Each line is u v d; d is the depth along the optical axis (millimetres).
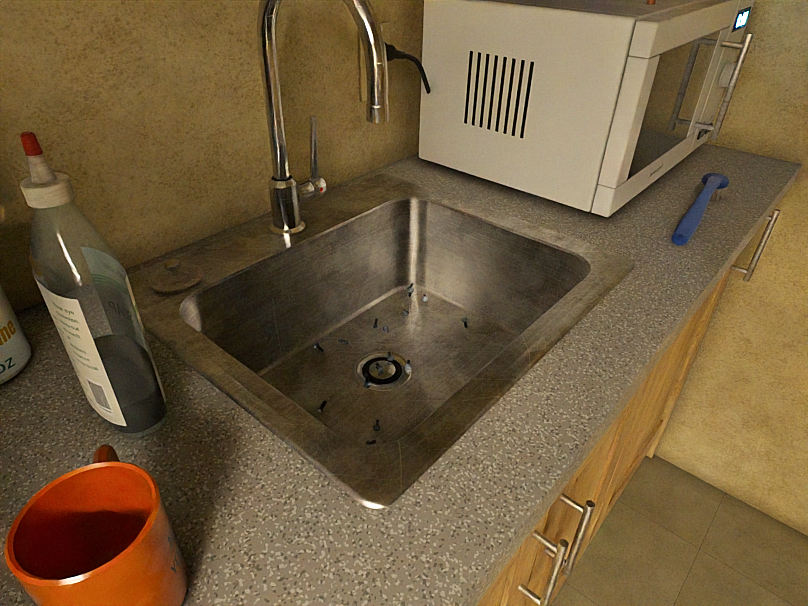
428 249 982
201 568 408
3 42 555
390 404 782
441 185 994
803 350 1253
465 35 891
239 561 413
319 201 923
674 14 768
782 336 1269
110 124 661
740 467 1481
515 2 835
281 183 784
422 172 1042
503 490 467
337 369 840
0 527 433
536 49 824
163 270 726
